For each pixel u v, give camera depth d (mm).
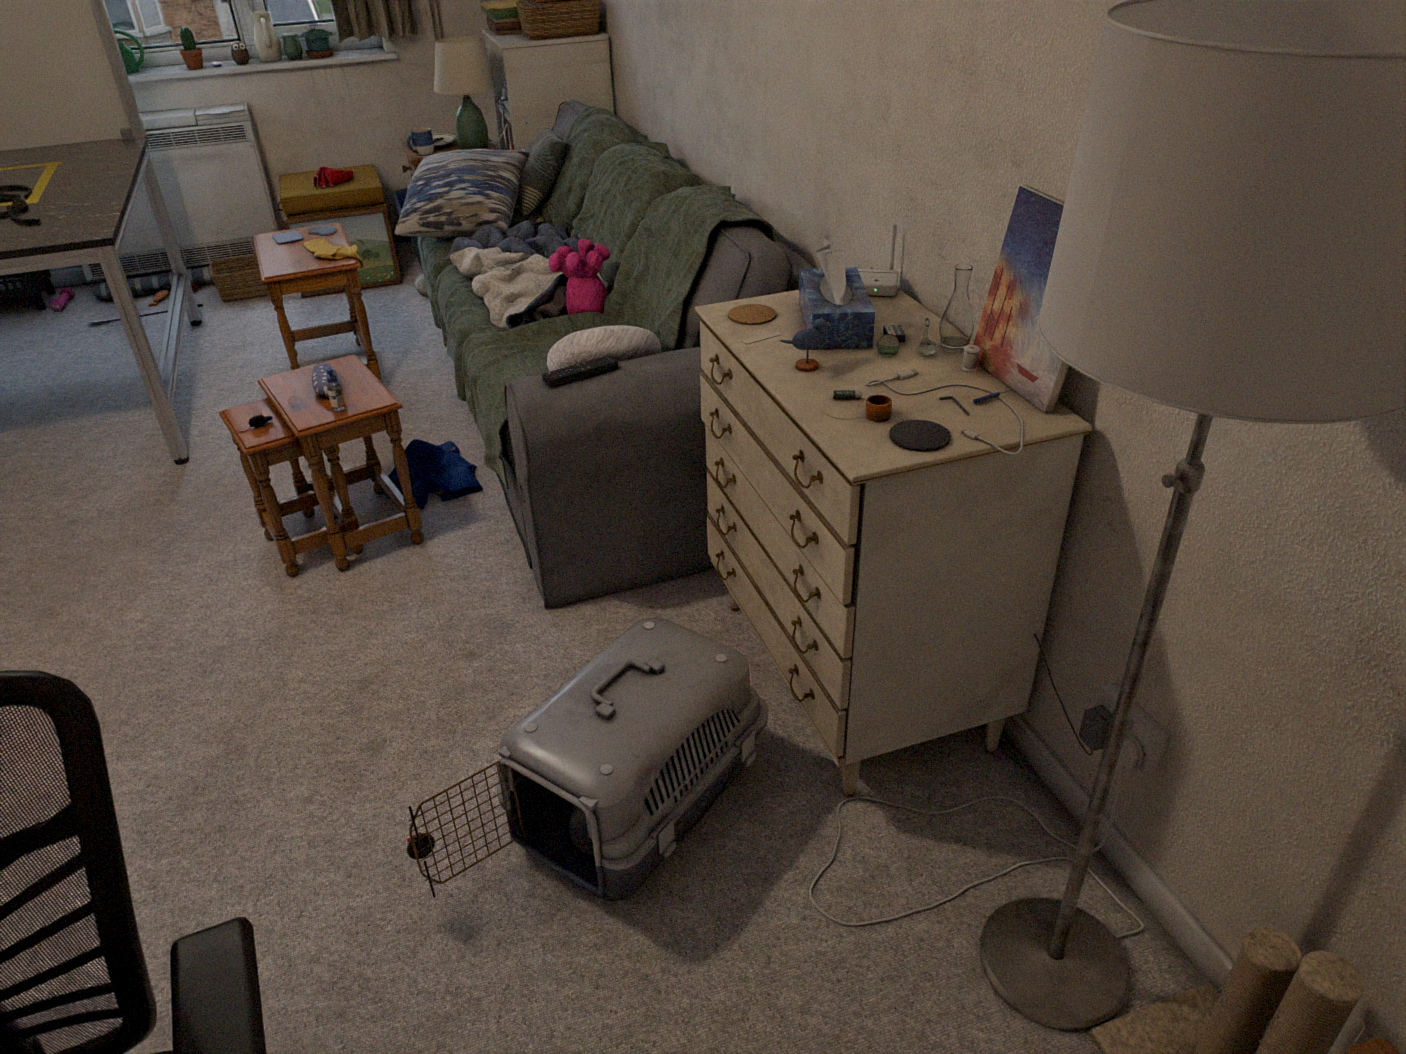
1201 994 1719
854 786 2095
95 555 2914
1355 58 817
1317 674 1421
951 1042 1686
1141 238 972
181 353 4049
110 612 2695
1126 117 957
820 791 2130
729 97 3025
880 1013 1730
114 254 2942
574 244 3331
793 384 1883
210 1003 1042
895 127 2175
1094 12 1559
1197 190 917
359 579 2783
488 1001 1768
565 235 3565
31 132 3781
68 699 1024
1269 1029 1413
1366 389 960
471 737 2285
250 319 4316
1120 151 971
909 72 2079
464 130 4083
